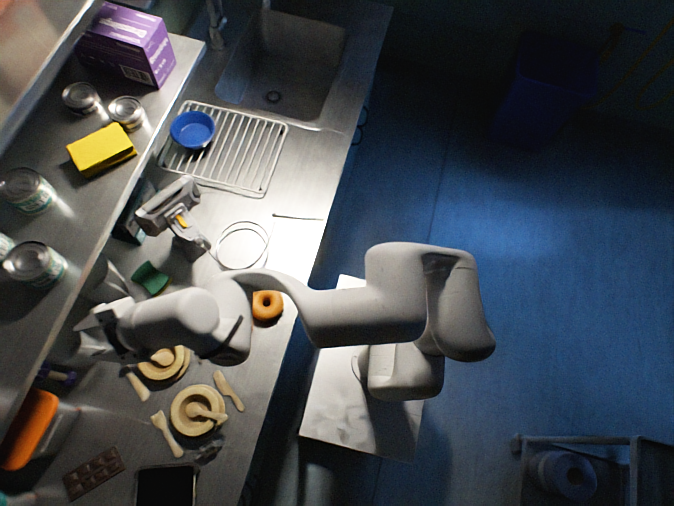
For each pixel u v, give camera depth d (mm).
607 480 1829
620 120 2656
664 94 2431
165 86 996
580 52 2283
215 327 625
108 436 1079
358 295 625
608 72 2401
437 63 2645
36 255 772
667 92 2416
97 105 948
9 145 905
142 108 936
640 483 1192
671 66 2278
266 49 1821
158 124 956
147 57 906
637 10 2076
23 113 588
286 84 1777
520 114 2355
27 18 629
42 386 1111
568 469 1656
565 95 2160
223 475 1066
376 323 606
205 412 1083
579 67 2347
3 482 1027
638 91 2457
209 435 1085
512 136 2528
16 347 763
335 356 1219
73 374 1118
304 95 1763
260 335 1200
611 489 1817
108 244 1265
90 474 1043
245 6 1657
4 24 622
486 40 2423
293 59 1830
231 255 1280
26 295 798
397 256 626
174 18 1402
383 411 1174
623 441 1292
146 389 1121
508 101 2302
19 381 743
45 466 1045
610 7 2096
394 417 1170
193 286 1237
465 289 673
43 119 940
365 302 614
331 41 1714
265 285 693
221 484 1059
